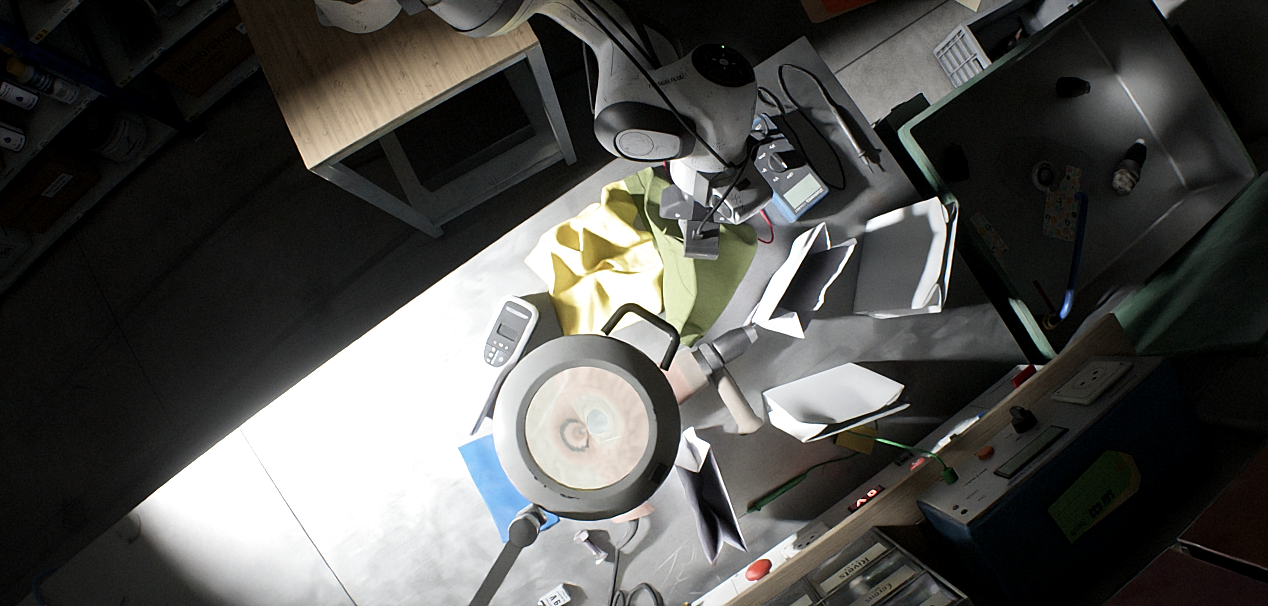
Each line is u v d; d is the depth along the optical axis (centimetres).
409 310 119.6
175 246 208.6
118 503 205.2
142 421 206.3
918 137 141.8
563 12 80.9
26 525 204.7
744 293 119.7
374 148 209.7
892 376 119.1
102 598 117.4
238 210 209.0
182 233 208.7
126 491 205.4
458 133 184.4
